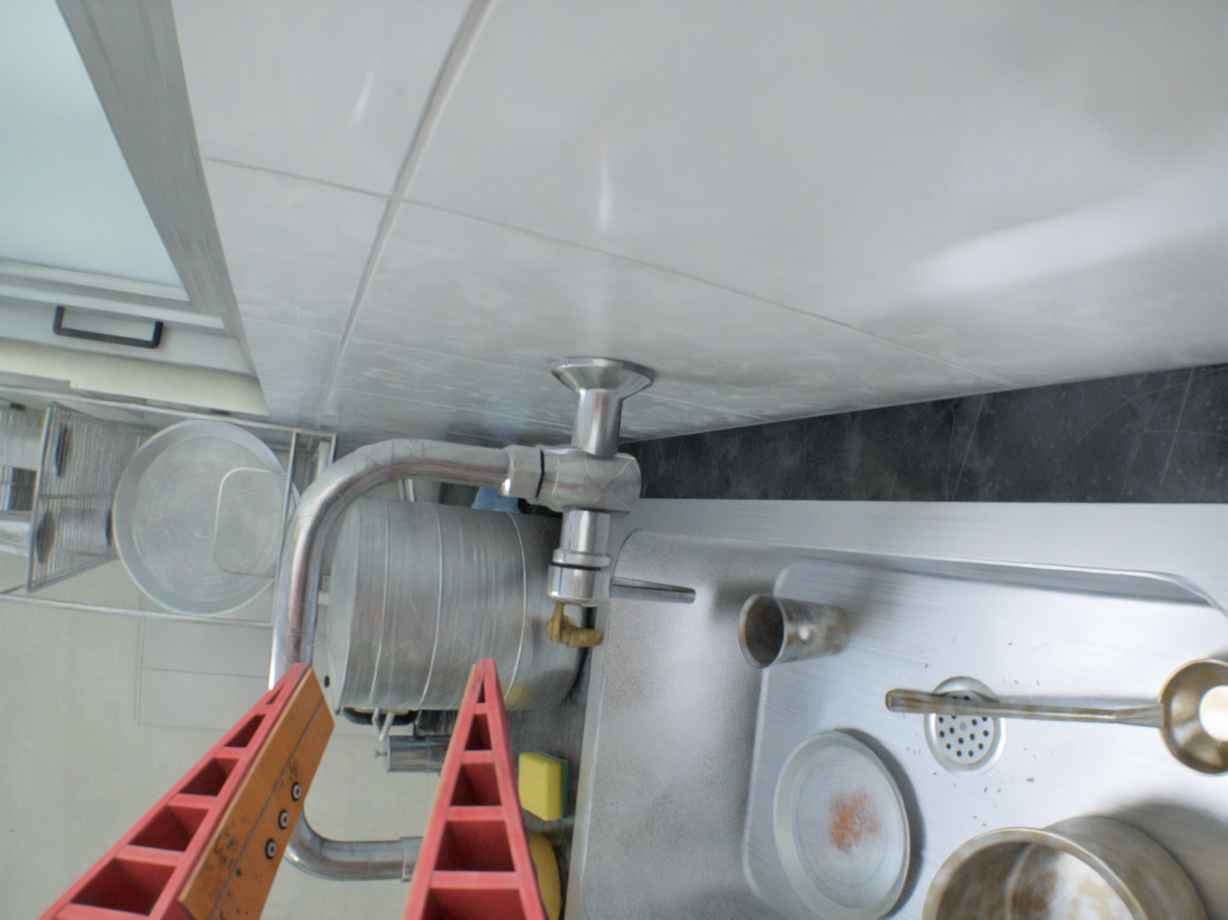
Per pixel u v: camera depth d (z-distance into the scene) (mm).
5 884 1109
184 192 306
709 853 744
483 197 193
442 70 132
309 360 453
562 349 363
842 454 441
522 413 600
